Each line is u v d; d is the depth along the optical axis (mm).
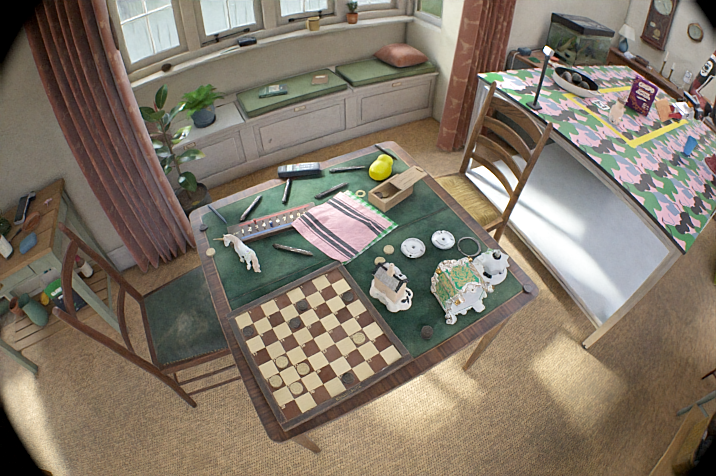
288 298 960
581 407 1368
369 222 1136
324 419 757
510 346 1615
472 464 1246
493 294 985
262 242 1100
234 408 1397
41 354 1403
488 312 947
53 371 1354
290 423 731
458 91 2192
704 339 1501
